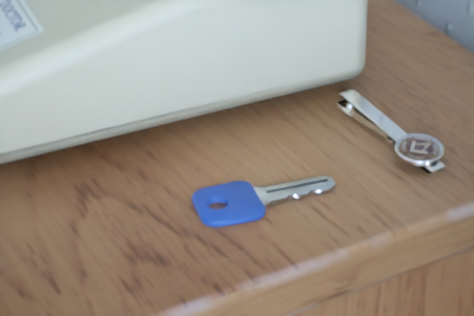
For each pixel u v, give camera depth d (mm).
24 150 437
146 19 434
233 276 392
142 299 383
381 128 457
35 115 432
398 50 519
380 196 429
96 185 437
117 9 438
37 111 432
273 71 466
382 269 414
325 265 400
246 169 444
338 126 468
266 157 451
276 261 398
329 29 467
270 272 394
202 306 383
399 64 509
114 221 419
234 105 469
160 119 456
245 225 415
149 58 440
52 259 401
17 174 444
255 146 457
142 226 416
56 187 437
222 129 468
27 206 427
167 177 441
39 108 432
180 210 424
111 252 404
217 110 467
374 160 448
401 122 470
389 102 483
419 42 525
